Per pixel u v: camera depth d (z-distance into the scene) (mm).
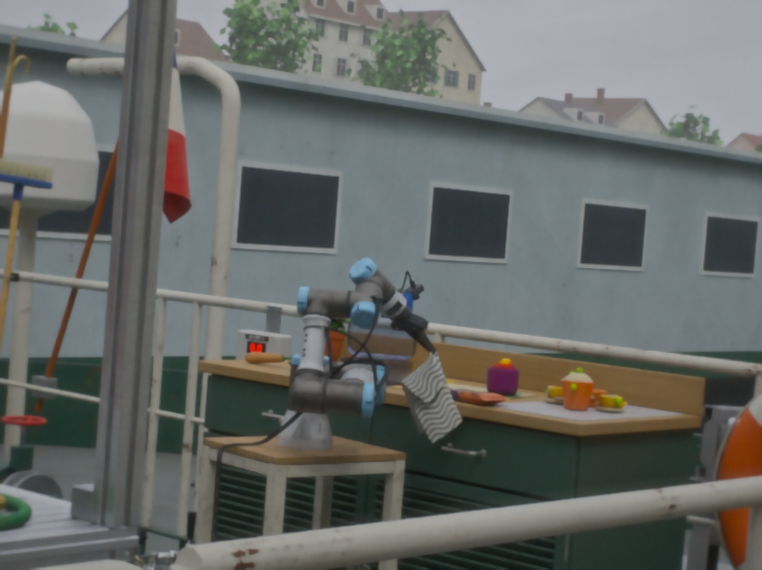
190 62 6498
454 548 1512
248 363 4472
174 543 6225
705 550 4521
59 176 6425
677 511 1784
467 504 3852
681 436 3978
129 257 1856
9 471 4988
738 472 3841
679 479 3987
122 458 1865
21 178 5831
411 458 3966
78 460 8053
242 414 4355
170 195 5499
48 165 6398
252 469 3668
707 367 4028
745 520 3829
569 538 3672
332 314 3629
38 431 8444
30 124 6399
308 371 3560
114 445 1865
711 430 4471
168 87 1872
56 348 5774
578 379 3862
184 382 8510
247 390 4344
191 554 1283
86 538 1840
